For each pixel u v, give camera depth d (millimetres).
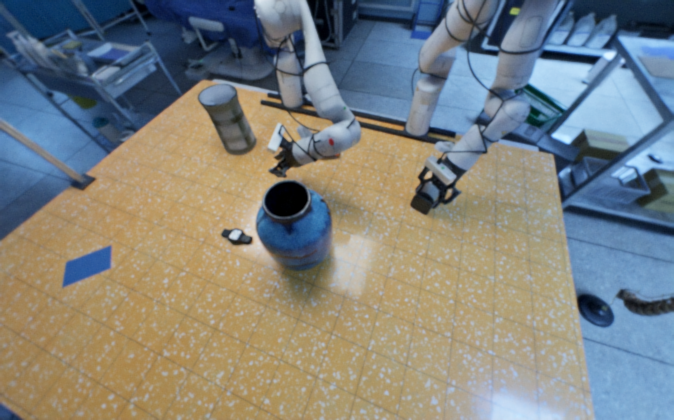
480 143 625
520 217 804
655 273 1535
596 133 1718
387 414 532
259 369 582
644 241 1657
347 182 900
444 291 676
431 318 638
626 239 1668
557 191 860
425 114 913
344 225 798
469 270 707
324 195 868
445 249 745
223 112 831
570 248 1638
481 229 781
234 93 878
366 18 3813
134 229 804
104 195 886
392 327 627
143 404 549
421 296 669
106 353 606
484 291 674
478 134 619
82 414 541
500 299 661
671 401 1186
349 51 3259
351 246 756
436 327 626
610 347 1316
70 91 1463
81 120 2519
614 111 2448
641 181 1499
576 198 1516
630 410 1170
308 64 558
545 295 665
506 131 595
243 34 2432
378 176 914
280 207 689
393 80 2841
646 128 2298
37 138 2370
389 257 734
